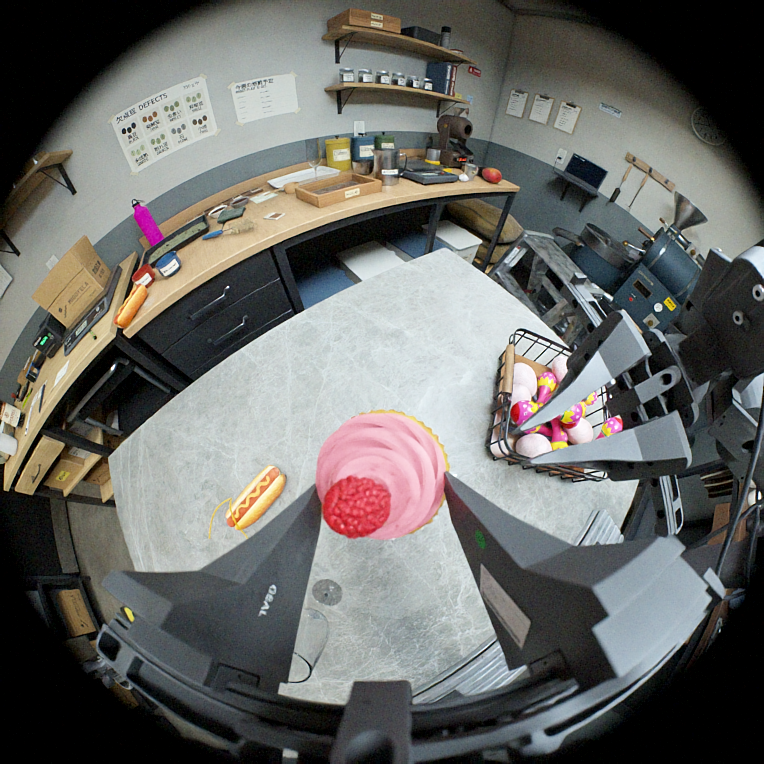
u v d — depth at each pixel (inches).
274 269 25.18
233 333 26.49
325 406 18.11
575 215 45.42
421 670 8.26
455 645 9.37
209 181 24.94
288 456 16.11
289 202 26.04
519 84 25.52
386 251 49.03
